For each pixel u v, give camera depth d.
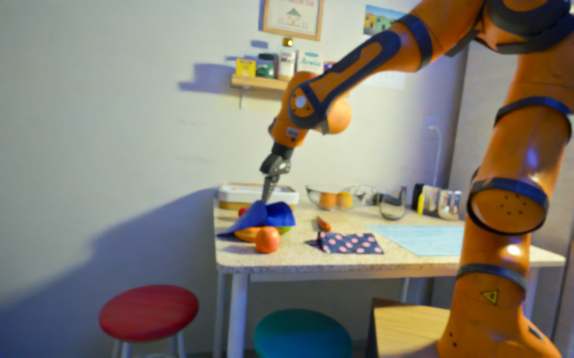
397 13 1.434
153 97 1.236
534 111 0.517
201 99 1.280
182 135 1.281
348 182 1.491
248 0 1.275
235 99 1.313
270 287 1.463
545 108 0.509
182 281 1.359
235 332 0.735
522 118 0.527
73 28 1.141
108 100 1.199
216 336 1.338
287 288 1.485
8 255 1.185
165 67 1.232
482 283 0.568
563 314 1.026
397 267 0.772
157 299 1.057
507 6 0.489
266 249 0.738
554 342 1.048
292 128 0.759
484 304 0.567
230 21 1.268
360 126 1.468
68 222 1.220
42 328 1.247
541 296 1.095
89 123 1.193
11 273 1.195
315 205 1.348
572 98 0.500
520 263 0.554
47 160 1.175
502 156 0.527
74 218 1.223
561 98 0.501
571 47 0.494
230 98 1.308
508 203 0.479
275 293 1.474
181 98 1.261
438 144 1.585
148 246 1.305
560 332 1.032
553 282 1.061
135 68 1.207
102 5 1.153
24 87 1.128
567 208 1.033
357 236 0.881
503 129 0.550
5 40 1.097
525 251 0.575
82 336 1.288
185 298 1.082
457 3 0.565
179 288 1.152
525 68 0.537
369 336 0.829
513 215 0.478
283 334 0.933
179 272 1.351
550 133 0.509
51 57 1.136
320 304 1.540
